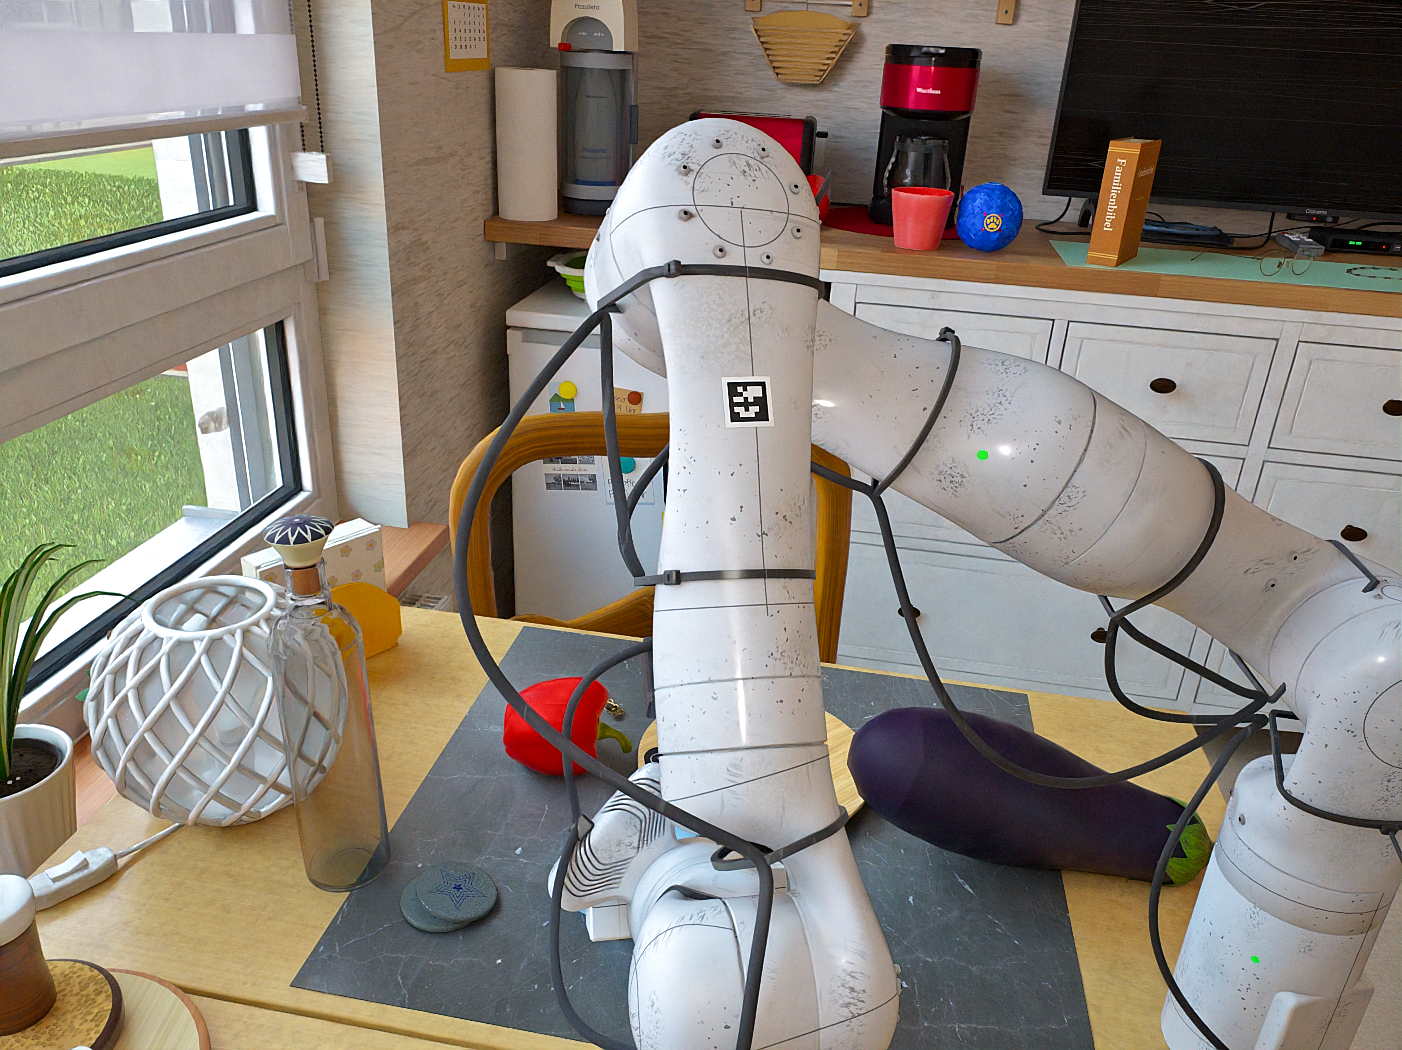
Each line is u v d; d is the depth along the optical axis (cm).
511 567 234.9
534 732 86.4
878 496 52.6
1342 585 56.7
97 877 76.1
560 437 121.1
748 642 41.4
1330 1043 62.9
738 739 40.6
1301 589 58.0
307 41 147.5
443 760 90.9
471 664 104.9
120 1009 63.9
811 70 220.9
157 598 78.9
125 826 81.9
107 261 115.5
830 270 187.1
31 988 61.6
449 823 83.8
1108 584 52.7
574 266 206.5
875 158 230.1
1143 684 209.5
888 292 187.4
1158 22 197.9
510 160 190.5
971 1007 70.3
